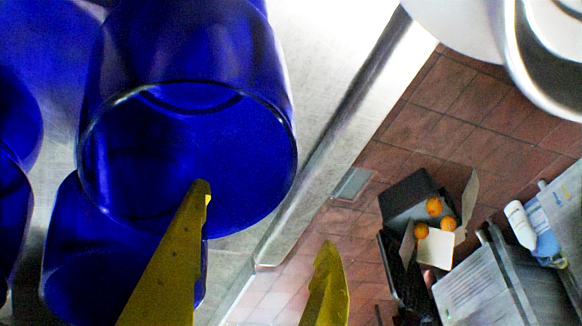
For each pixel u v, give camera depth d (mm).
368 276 2645
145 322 104
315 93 277
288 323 2973
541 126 1852
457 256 2648
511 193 2214
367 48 258
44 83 239
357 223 2173
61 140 271
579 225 1896
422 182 1869
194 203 141
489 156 1946
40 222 325
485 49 51
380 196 1988
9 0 204
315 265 176
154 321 106
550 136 1913
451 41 55
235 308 2659
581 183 1945
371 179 1927
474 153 1912
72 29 219
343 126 288
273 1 227
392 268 1899
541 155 2010
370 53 261
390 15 244
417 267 2229
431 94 1602
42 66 232
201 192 146
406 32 240
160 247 123
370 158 1815
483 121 1763
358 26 246
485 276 2303
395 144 1776
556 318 2216
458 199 2173
